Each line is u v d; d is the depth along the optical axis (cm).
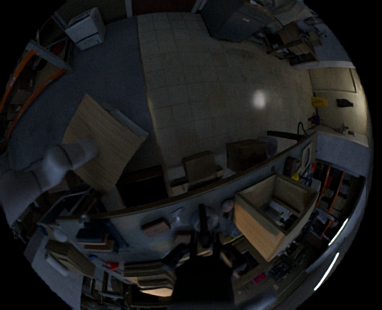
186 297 5.5
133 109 104.2
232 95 125.5
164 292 39.7
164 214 44.1
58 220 31.5
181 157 125.9
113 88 94.0
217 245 16.1
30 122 58.5
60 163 20.6
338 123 122.3
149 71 99.2
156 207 43.1
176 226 47.0
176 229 47.4
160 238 46.7
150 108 108.1
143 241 45.0
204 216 25.9
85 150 36.6
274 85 139.7
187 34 96.2
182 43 98.5
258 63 125.1
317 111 200.9
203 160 116.3
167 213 44.4
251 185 52.1
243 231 44.0
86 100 42.4
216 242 17.0
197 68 109.6
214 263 11.4
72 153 27.9
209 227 46.1
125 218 40.5
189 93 113.9
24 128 52.6
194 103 117.4
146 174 103.2
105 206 115.3
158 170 107.4
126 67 92.0
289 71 145.6
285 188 49.4
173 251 15.3
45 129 74.3
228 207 47.6
